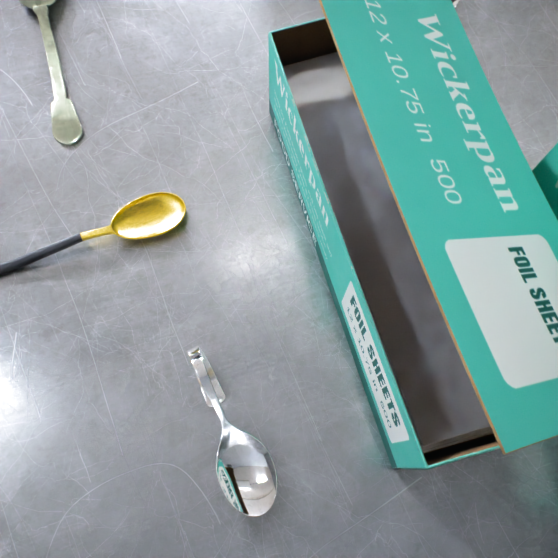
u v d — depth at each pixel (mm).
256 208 477
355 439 414
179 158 493
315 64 443
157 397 424
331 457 410
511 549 392
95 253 463
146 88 516
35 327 442
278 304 448
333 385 427
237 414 420
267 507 390
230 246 465
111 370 431
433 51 381
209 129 502
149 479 405
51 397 425
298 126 400
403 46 366
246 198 480
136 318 444
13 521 398
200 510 399
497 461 410
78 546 393
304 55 452
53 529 396
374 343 352
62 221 472
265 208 477
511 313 302
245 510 390
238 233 469
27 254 453
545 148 495
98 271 458
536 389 285
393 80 344
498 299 302
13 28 535
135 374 430
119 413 420
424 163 324
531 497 403
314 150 418
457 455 332
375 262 389
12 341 439
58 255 462
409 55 365
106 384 427
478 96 386
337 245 378
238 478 402
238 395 424
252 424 417
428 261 288
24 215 474
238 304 448
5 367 432
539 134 499
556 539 395
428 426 352
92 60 525
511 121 504
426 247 292
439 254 295
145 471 407
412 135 330
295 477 405
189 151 495
